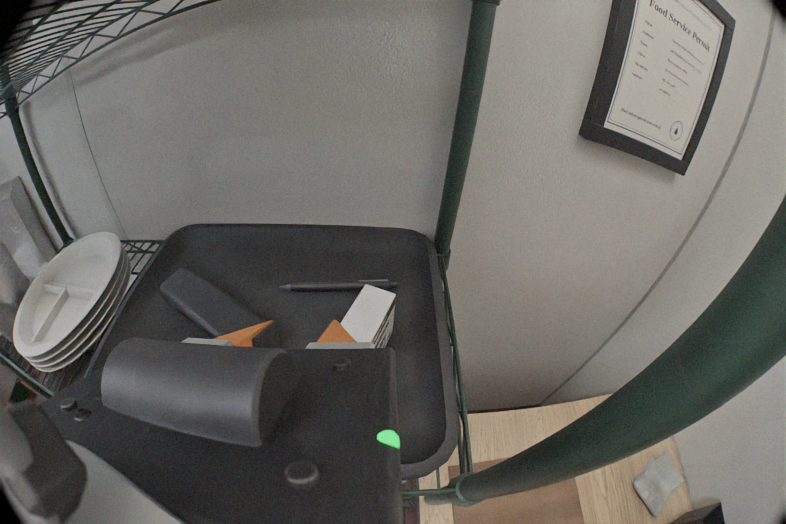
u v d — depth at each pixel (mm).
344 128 333
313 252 380
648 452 384
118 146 296
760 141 215
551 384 912
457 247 470
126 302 258
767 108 175
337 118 323
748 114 225
